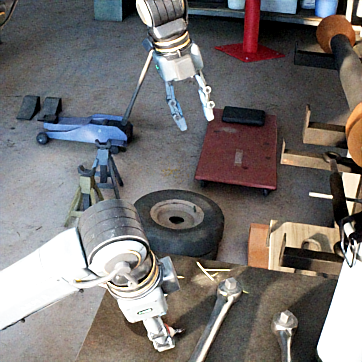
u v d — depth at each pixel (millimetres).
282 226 1973
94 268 594
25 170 3155
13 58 4922
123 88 4109
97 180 2998
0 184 3045
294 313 821
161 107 3763
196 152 3179
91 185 2550
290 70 4266
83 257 598
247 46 4629
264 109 3633
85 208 2626
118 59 4695
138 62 4597
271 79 4109
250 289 882
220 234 2201
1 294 637
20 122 3719
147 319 688
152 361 777
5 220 2744
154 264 640
